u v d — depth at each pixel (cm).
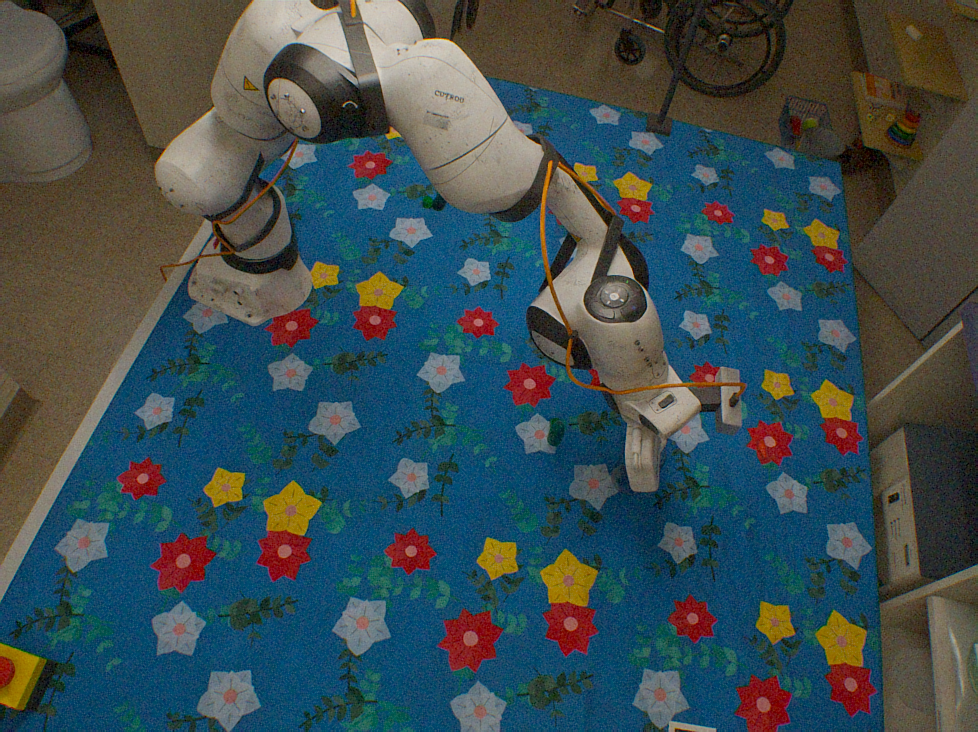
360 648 92.0
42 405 184.8
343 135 68.0
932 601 117.1
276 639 91.3
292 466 105.0
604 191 145.5
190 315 117.5
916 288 226.3
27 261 210.3
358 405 111.9
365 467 106.3
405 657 92.0
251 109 78.3
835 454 116.9
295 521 100.4
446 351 119.4
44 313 200.8
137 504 98.8
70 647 87.0
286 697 87.5
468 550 101.1
